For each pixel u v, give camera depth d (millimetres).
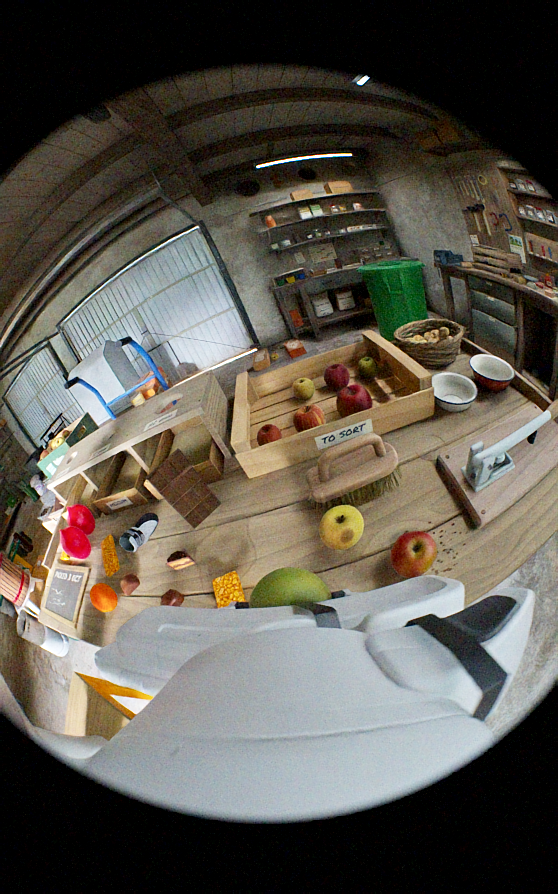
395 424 447
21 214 442
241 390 602
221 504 499
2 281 993
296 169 1849
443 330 516
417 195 1400
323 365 681
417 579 131
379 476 355
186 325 3328
